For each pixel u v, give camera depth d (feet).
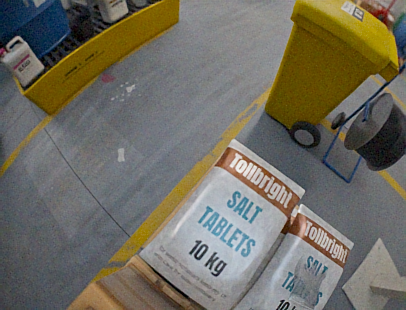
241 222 1.731
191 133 3.666
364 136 2.501
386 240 2.874
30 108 3.756
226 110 3.932
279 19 5.789
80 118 3.688
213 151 3.535
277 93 3.238
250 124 3.824
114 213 2.967
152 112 3.821
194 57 4.570
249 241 1.659
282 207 1.816
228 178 1.904
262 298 1.687
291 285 1.730
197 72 4.347
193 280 1.511
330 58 2.042
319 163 3.550
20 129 3.499
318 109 2.828
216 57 4.612
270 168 2.073
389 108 2.099
